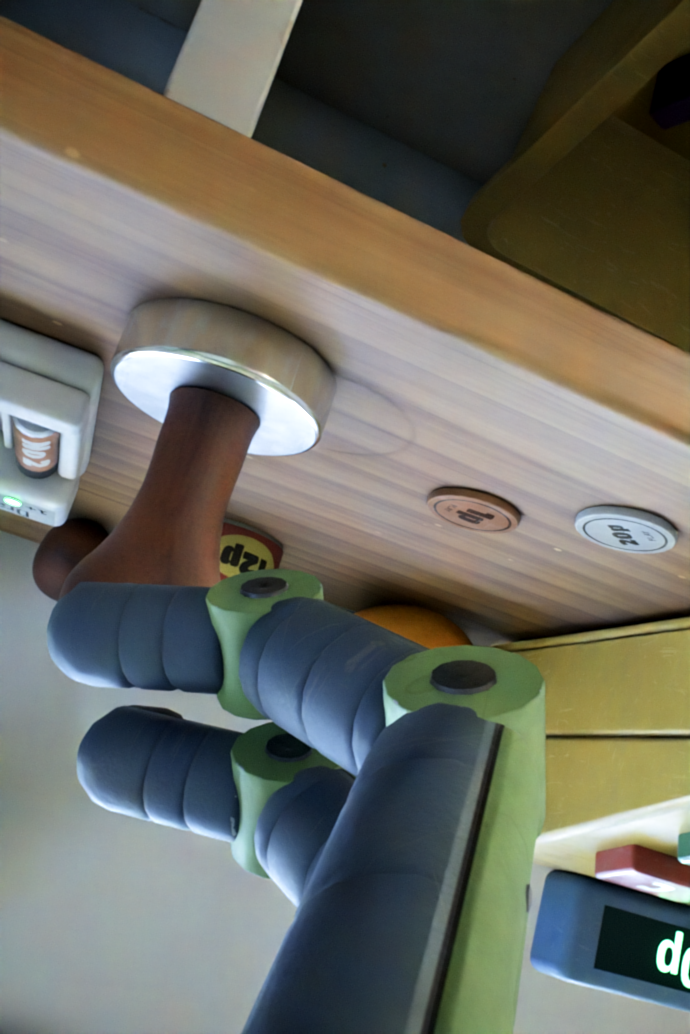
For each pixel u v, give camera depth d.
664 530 0.302
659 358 0.254
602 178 0.625
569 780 0.395
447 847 0.077
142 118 0.214
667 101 0.563
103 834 0.569
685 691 0.354
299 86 0.682
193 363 0.246
